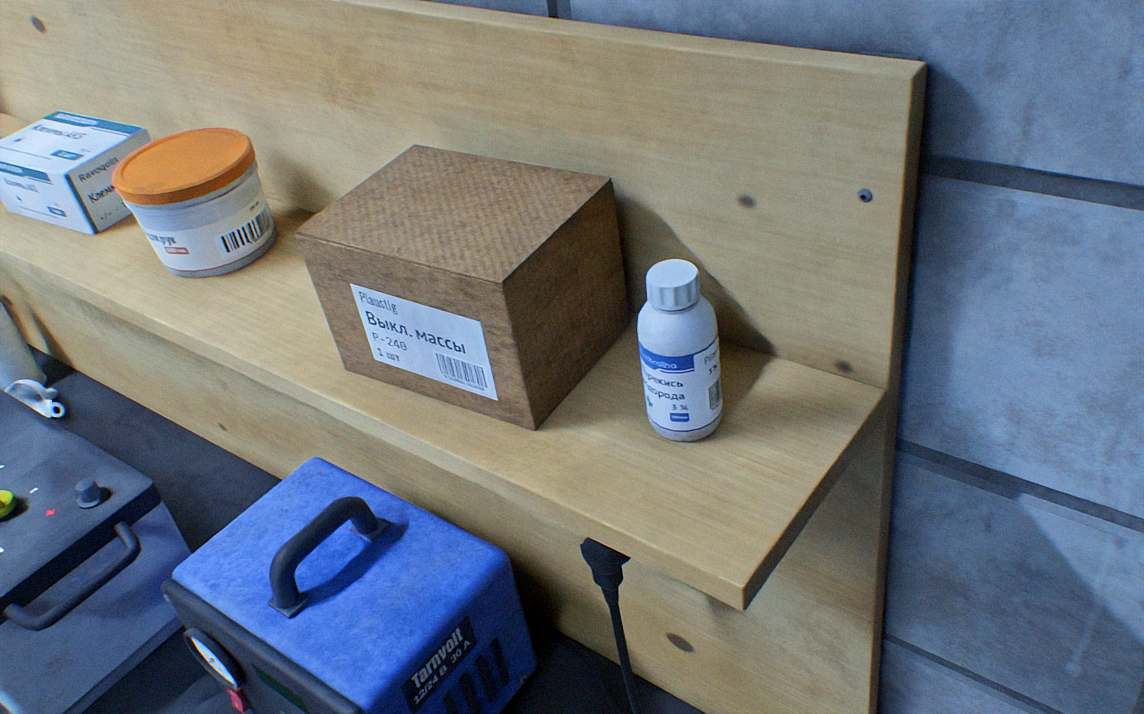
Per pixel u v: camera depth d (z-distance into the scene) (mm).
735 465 559
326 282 629
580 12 600
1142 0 422
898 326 568
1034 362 551
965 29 470
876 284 551
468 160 656
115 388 1526
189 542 1256
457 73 659
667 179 599
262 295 776
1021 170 497
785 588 768
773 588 777
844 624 748
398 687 833
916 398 615
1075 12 439
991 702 739
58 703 1047
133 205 775
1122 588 604
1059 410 559
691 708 974
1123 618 617
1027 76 466
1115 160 464
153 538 1076
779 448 564
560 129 630
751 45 528
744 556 508
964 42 474
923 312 575
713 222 596
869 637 739
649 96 571
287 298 767
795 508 528
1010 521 626
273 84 797
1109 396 536
